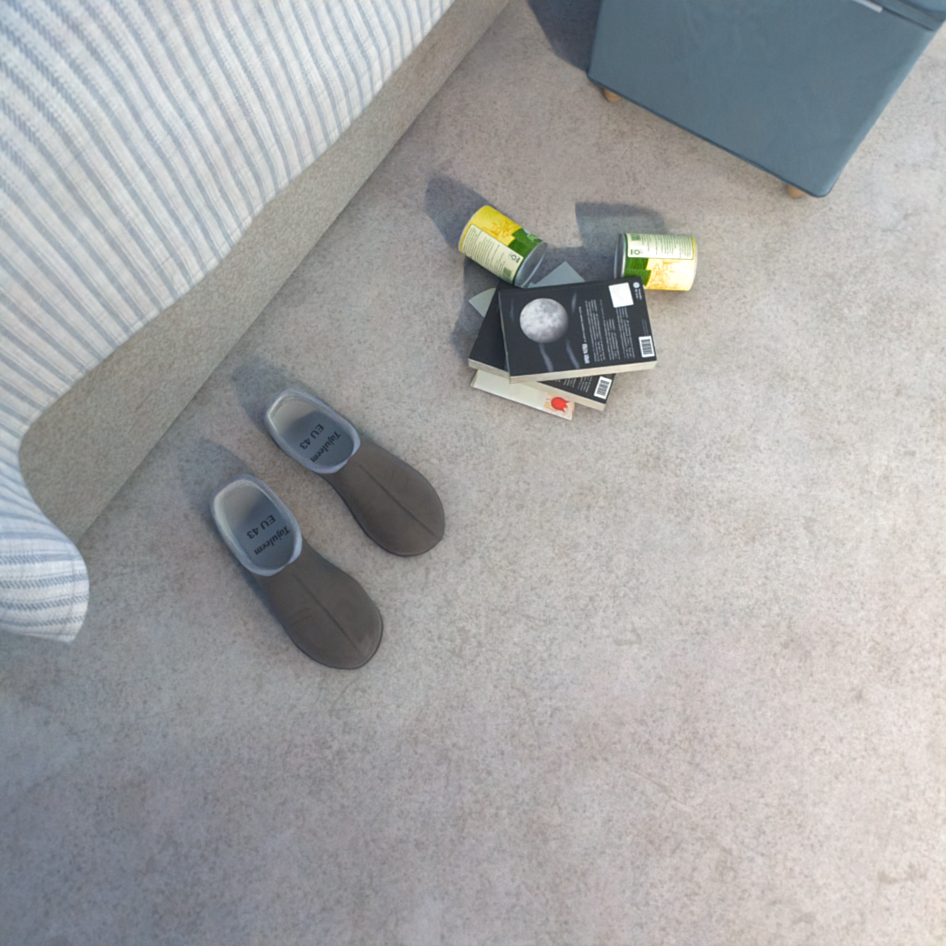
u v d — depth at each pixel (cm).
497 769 101.7
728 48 107.1
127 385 96.3
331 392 116.2
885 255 122.9
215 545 109.8
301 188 106.5
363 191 125.9
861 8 92.9
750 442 114.2
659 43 112.6
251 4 73.2
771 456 113.6
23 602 71.8
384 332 119.0
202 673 104.9
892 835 99.6
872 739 102.8
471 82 131.9
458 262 122.4
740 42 105.3
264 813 100.1
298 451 112.0
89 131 64.5
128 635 106.3
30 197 63.3
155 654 105.6
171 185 74.7
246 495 110.4
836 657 105.7
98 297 76.0
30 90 59.7
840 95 103.5
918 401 116.1
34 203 64.0
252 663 105.3
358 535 110.2
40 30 59.3
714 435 114.5
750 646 106.1
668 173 127.0
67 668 105.1
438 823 99.8
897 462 113.4
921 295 121.0
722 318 119.8
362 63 88.2
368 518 106.0
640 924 96.7
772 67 105.7
